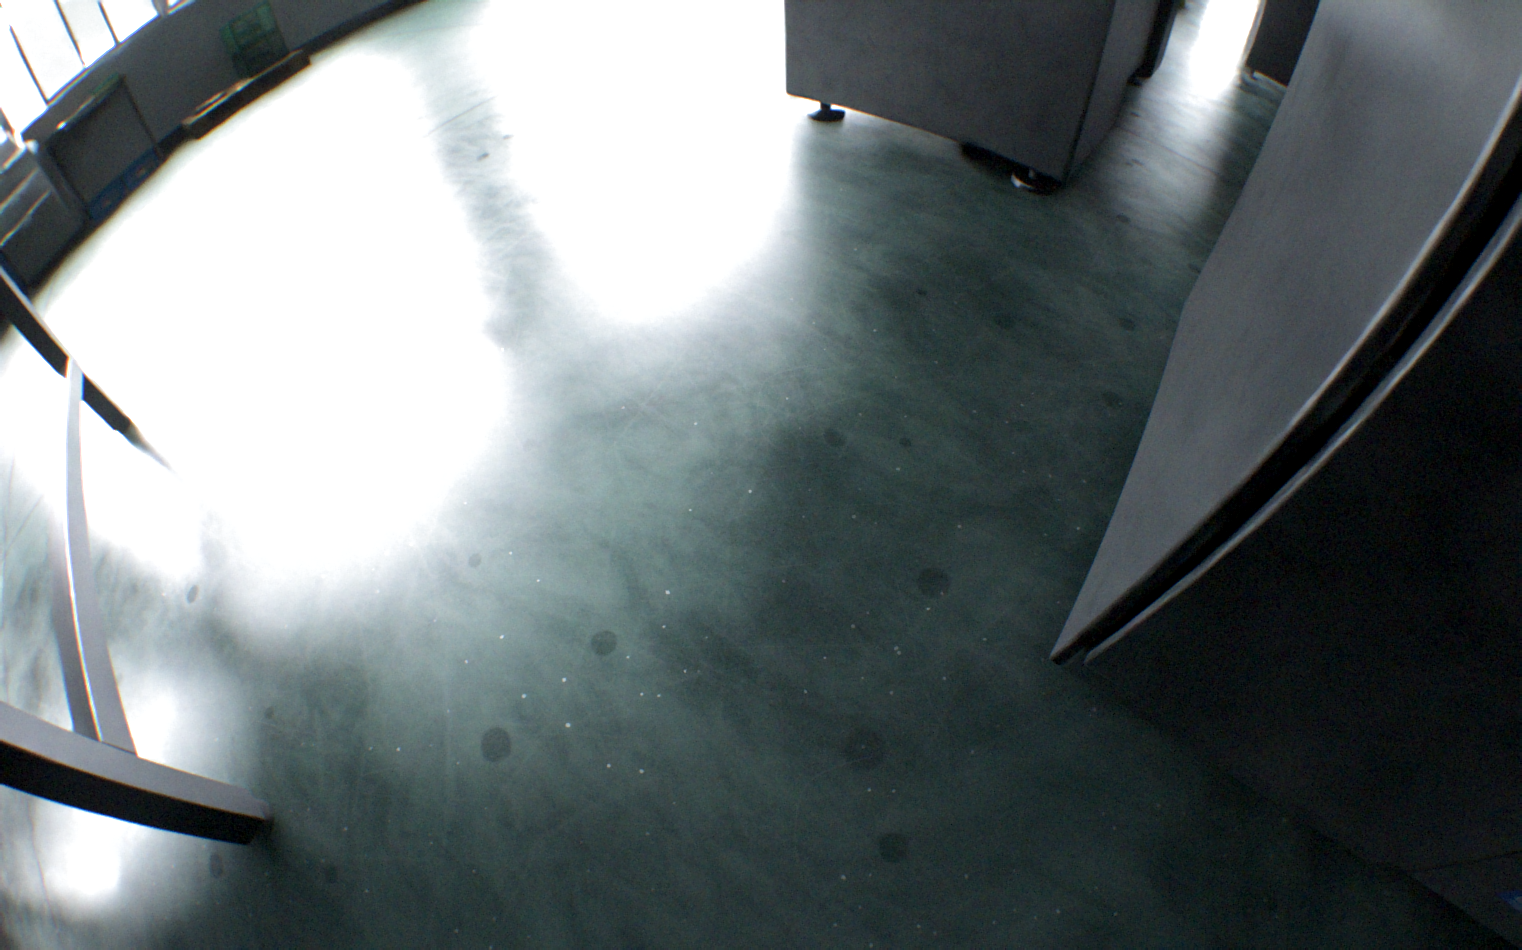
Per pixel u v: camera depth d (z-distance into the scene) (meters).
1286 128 0.372
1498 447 0.115
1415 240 0.118
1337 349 0.171
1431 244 0.108
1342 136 0.211
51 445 0.445
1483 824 0.195
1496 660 0.152
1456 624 0.166
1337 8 0.240
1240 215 0.501
